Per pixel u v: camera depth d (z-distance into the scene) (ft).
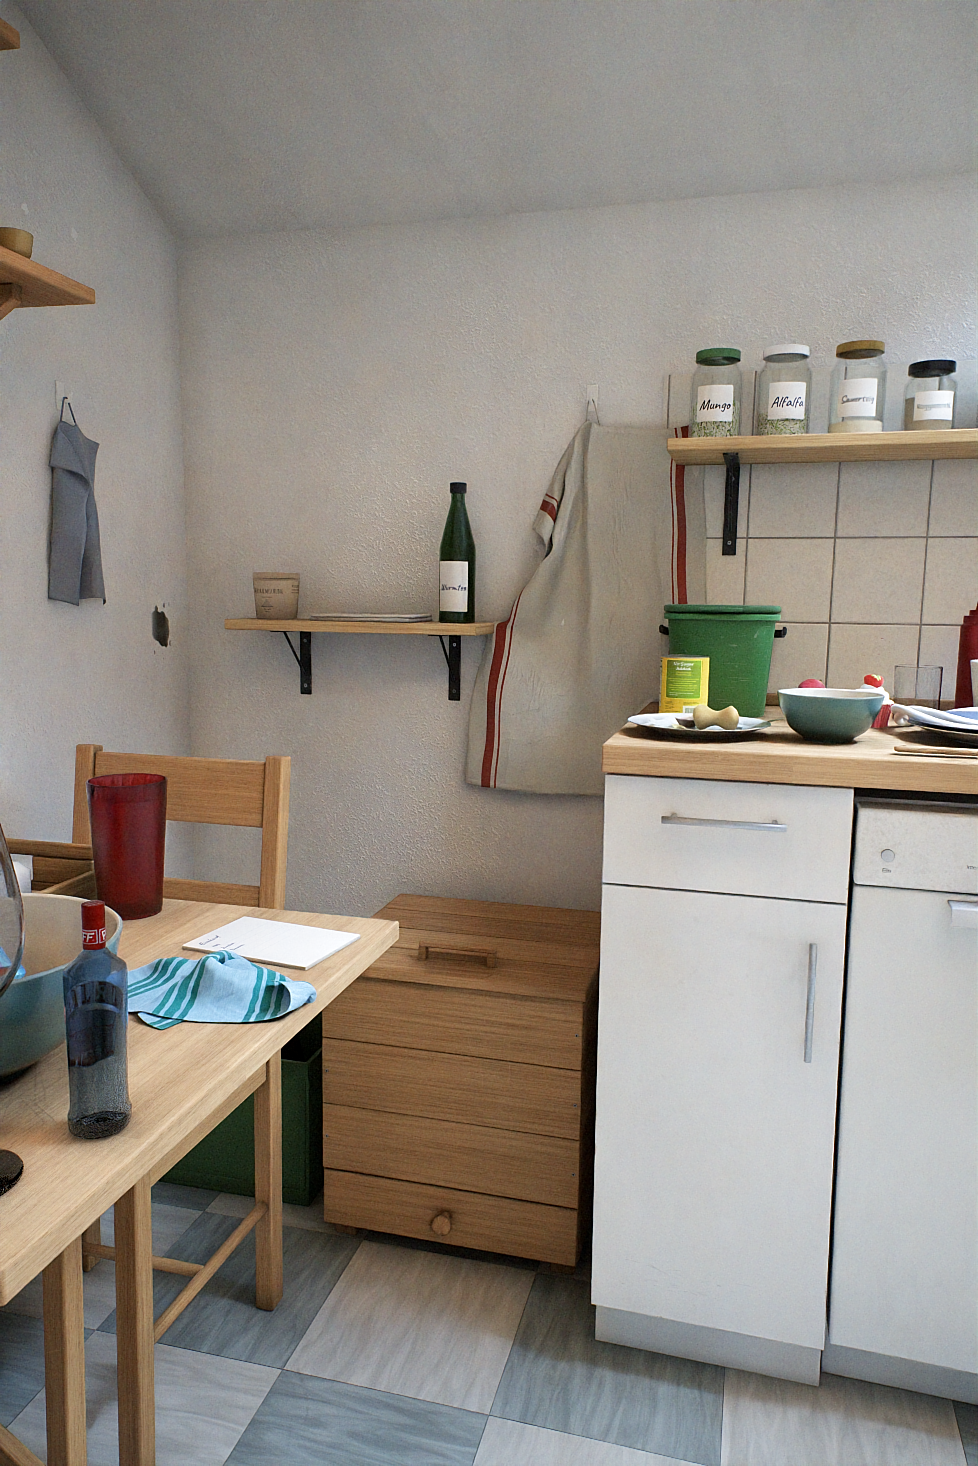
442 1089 5.513
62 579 5.732
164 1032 2.805
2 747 5.469
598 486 6.252
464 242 6.335
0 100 5.283
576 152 5.770
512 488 6.447
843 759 4.194
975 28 4.883
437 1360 4.950
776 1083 4.500
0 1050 2.329
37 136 5.544
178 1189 6.314
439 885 6.910
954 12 4.824
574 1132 5.350
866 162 5.618
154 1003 2.929
